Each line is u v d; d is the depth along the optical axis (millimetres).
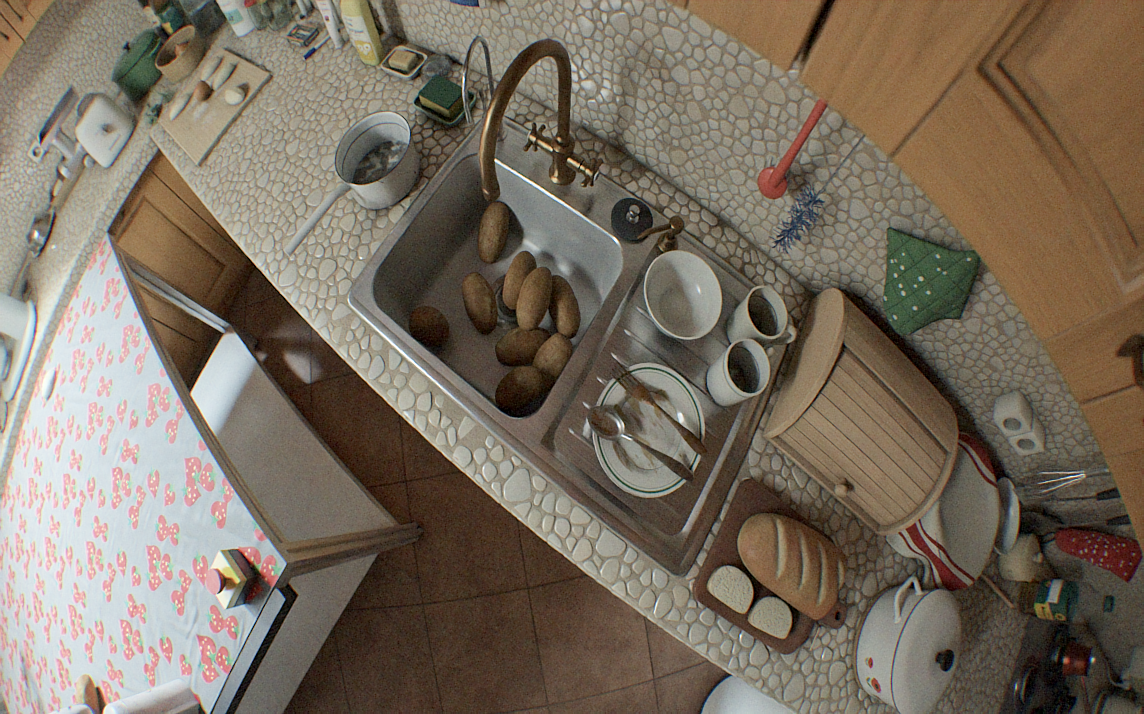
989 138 114
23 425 643
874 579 596
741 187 668
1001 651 520
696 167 705
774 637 569
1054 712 424
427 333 802
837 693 549
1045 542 518
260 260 754
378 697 1321
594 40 616
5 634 461
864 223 527
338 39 882
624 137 764
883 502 564
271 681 1114
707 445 667
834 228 582
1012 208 122
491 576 1445
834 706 543
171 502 619
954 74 110
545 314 915
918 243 421
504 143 802
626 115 715
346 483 1293
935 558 511
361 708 1306
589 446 667
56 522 584
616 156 798
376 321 712
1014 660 507
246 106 872
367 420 1579
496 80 852
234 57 921
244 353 1403
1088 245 89
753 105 526
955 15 92
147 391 673
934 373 602
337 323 719
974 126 117
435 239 857
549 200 787
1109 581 358
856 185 493
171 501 619
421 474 1532
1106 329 95
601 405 658
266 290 1722
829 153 492
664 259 682
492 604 1421
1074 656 397
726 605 586
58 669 480
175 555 594
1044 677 467
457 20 750
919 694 419
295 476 1296
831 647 573
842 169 493
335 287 735
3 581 509
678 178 758
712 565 602
